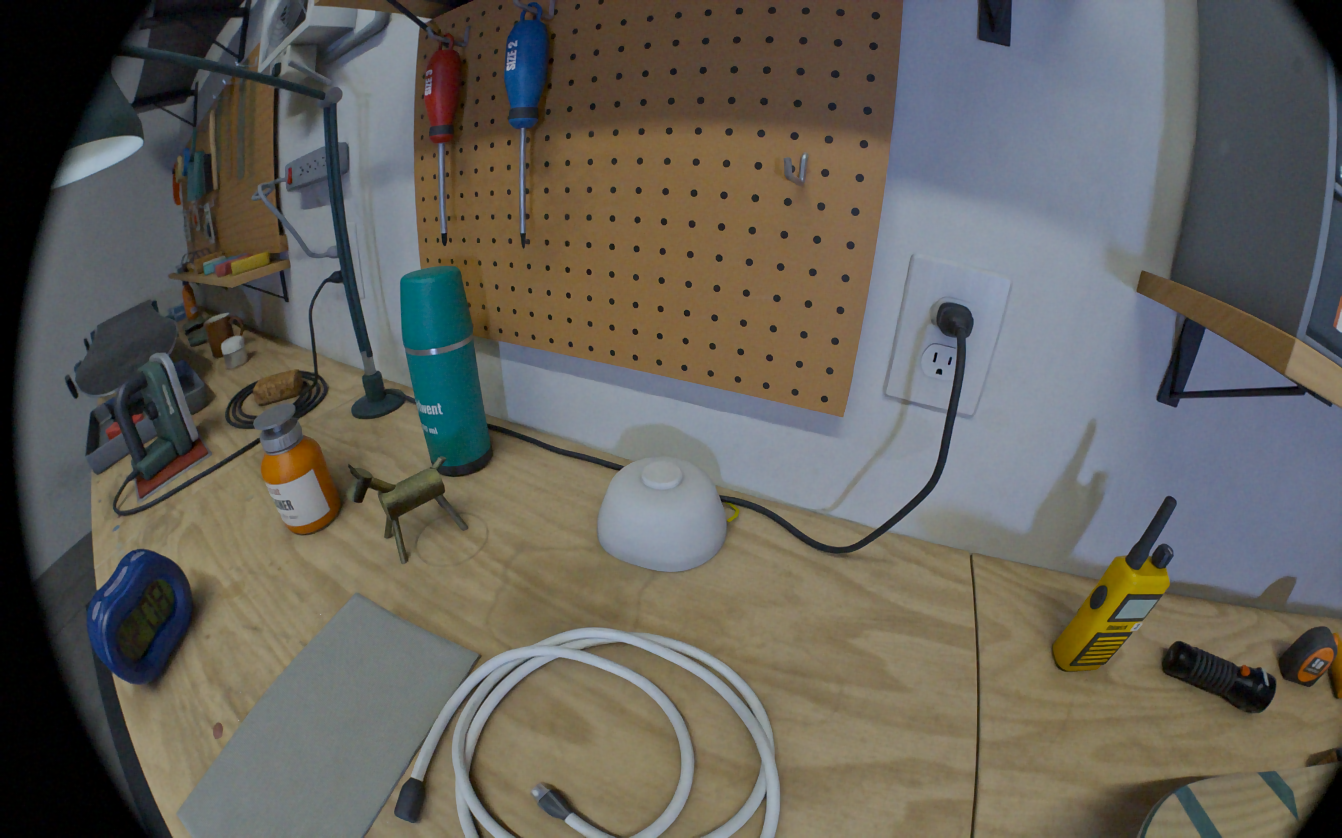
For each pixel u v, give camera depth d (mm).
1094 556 364
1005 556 403
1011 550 398
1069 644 274
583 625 316
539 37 280
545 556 373
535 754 221
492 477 459
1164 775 170
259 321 855
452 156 399
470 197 414
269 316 807
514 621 309
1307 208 86
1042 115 239
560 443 530
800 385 382
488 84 348
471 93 358
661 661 297
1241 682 189
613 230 378
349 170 495
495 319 472
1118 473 325
